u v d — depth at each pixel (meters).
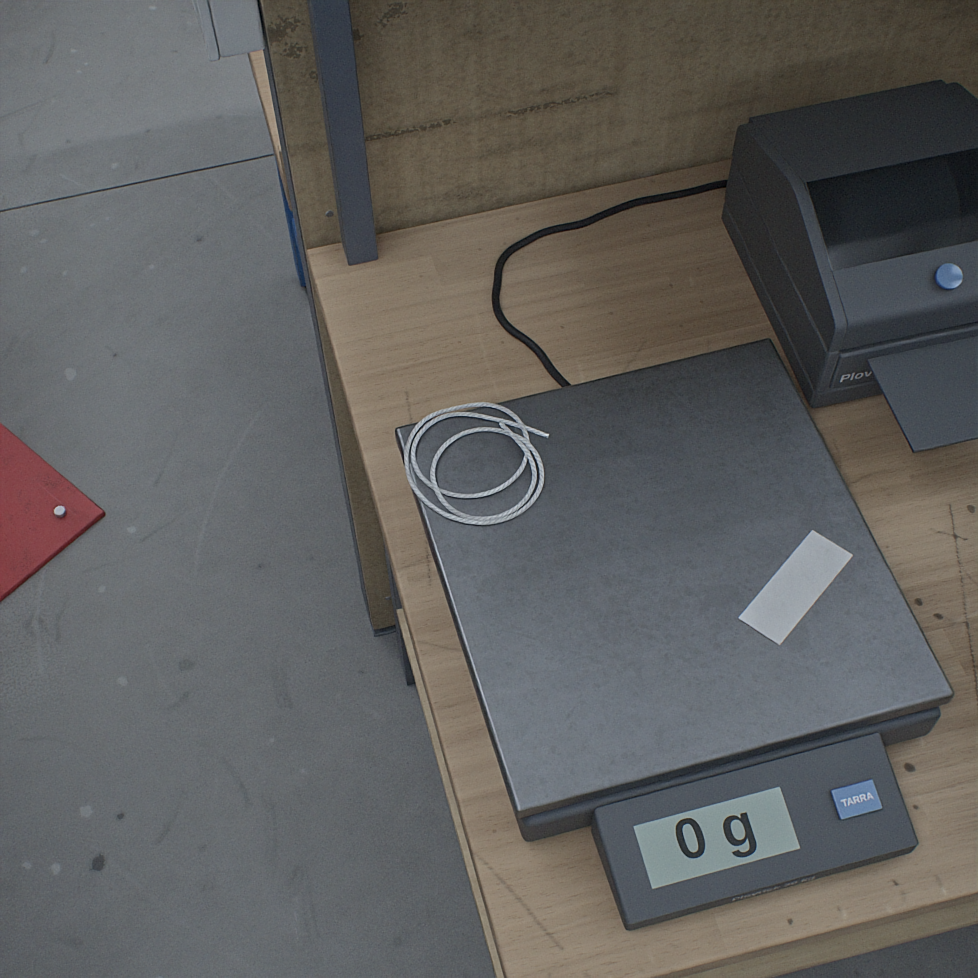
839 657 1.035
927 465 1.204
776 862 1.000
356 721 2.076
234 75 2.831
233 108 2.780
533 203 1.386
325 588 2.197
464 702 1.108
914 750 1.070
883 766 1.020
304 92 1.233
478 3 1.198
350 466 1.738
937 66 1.396
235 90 2.807
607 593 1.072
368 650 2.137
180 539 2.257
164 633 2.169
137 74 2.846
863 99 1.254
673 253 1.343
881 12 1.318
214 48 1.189
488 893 1.027
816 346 1.187
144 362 2.452
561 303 1.317
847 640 1.042
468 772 1.077
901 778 1.059
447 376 1.278
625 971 0.993
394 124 1.289
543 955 1.002
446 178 1.363
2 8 2.975
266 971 1.891
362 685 2.107
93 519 2.271
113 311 2.517
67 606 2.202
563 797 0.989
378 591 2.023
